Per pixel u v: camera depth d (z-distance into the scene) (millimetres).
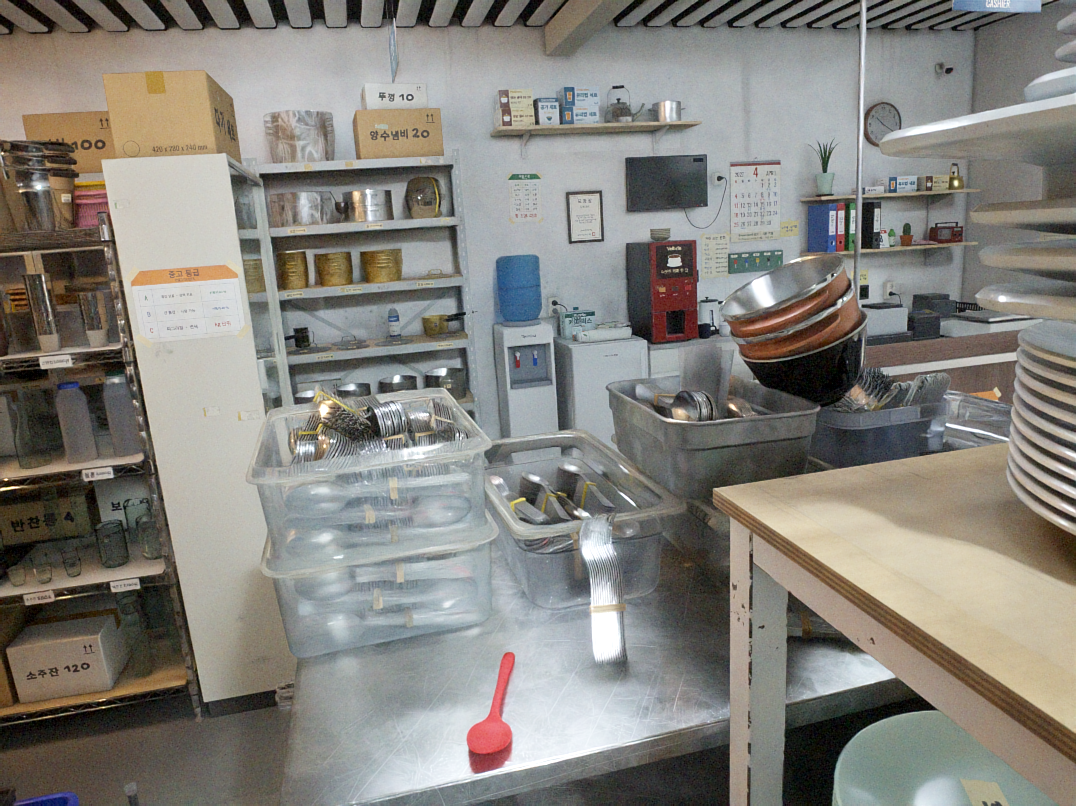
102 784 2158
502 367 4534
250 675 2440
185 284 2145
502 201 4623
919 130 337
